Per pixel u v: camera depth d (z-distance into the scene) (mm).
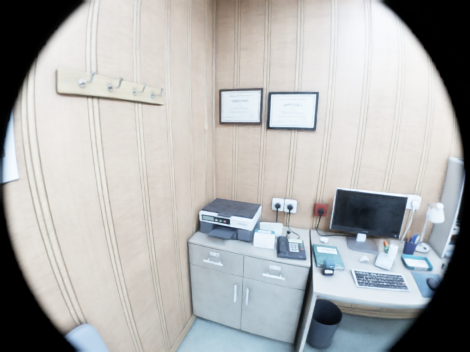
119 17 654
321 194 1426
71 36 503
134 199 858
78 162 602
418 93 1081
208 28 1311
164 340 1150
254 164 1533
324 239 1313
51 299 515
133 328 885
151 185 956
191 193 1337
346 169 1334
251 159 1531
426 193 1192
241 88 1412
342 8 1102
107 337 729
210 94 1461
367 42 1111
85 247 645
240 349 1294
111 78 662
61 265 559
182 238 1279
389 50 1079
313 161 1392
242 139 1517
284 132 1409
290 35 1246
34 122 458
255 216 1353
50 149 512
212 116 1532
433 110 1071
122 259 813
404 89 1106
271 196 1549
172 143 1089
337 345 1283
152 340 1030
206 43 1313
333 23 1146
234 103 1459
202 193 1495
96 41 595
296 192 1481
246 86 1417
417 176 1194
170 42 960
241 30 1333
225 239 1345
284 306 1209
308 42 1223
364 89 1186
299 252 1174
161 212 1049
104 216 716
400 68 1083
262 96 1380
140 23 758
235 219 1302
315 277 996
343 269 1042
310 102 1298
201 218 1393
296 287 1151
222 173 1636
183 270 1326
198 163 1389
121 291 812
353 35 1127
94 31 574
